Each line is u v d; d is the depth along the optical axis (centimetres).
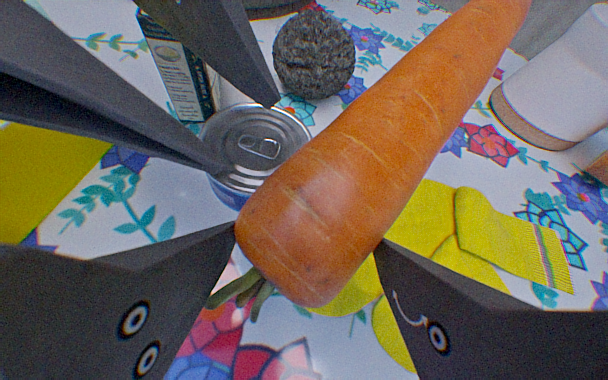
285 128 17.3
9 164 12.4
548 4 46.1
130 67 22.7
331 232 7.7
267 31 29.7
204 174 18.5
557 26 46.8
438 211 20.3
